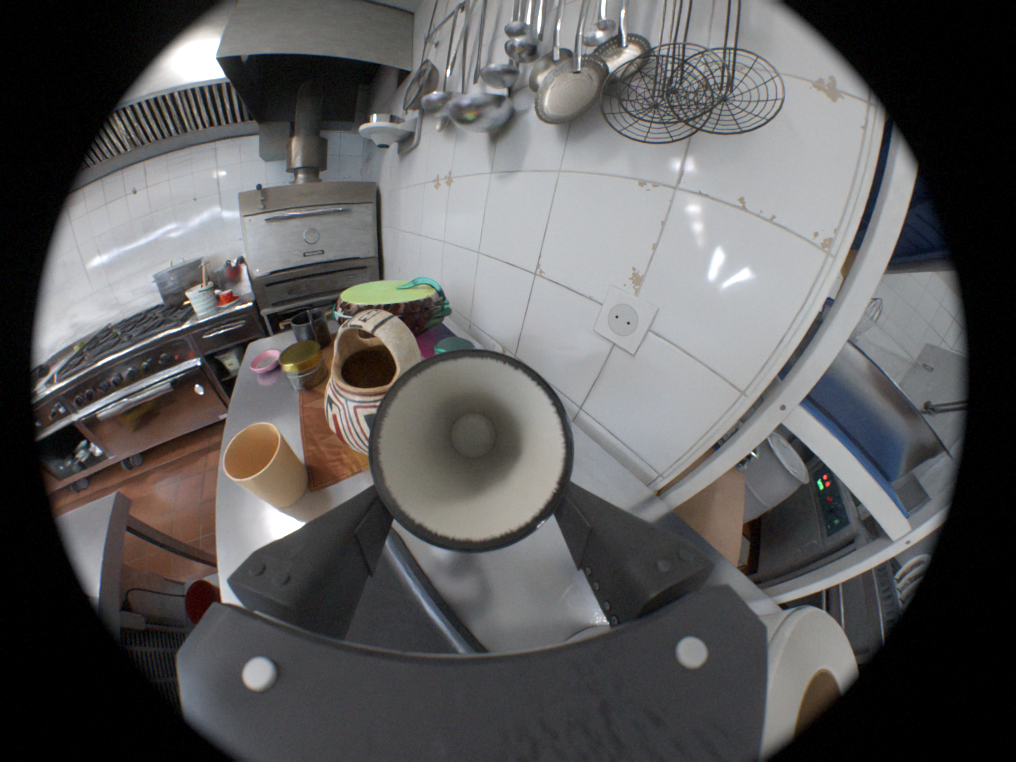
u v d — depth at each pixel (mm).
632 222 255
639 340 301
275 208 678
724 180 142
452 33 222
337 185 830
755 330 176
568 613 165
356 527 58
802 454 1033
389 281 503
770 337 163
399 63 406
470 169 453
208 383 771
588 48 142
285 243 789
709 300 214
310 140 633
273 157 757
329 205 845
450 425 201
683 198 190
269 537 154
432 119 485
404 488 92
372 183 943
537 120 278
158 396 498
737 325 193
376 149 954
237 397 279
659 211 221
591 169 262
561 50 151
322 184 776
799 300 124
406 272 971
